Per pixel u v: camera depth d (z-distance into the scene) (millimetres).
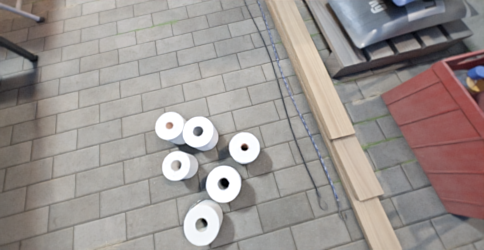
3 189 665
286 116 716
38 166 688
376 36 621
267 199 622
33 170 684
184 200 631
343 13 668
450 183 559
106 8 942
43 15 942
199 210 531
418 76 572
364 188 582
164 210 623
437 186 600
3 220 631
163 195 639
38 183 668
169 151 688
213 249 581
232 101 746
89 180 665
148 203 632
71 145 710
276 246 577
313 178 639
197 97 757
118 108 754
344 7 668
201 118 605
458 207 555
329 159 658
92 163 684
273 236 587
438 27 724
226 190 530
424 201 603
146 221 614
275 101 739
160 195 639
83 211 631
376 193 576
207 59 817
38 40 889
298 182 636
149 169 669
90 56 846
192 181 650
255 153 561
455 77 483
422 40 693
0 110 772
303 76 719
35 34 902
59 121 745
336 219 595
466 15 647
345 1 668
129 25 899
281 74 778
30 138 726
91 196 646
